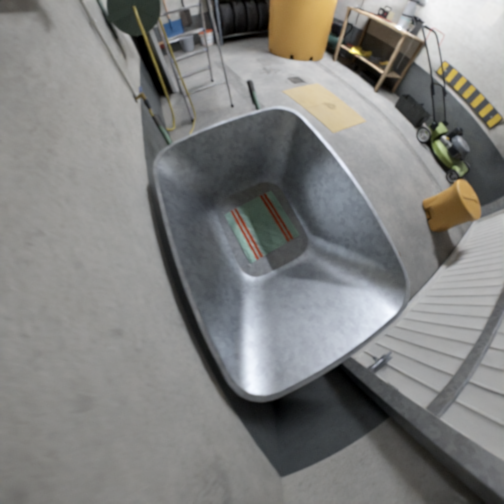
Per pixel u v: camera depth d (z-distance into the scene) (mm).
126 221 328
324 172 540
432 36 702
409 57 1094
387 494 134
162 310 337
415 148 1321
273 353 416
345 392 580
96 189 244
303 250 703
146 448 112
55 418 54
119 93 426
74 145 191
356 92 1524
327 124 1319
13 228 78
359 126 1342
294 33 1332
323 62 1731
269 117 560
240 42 1936
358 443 315
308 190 637
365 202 446
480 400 180
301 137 563
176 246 411
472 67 577
